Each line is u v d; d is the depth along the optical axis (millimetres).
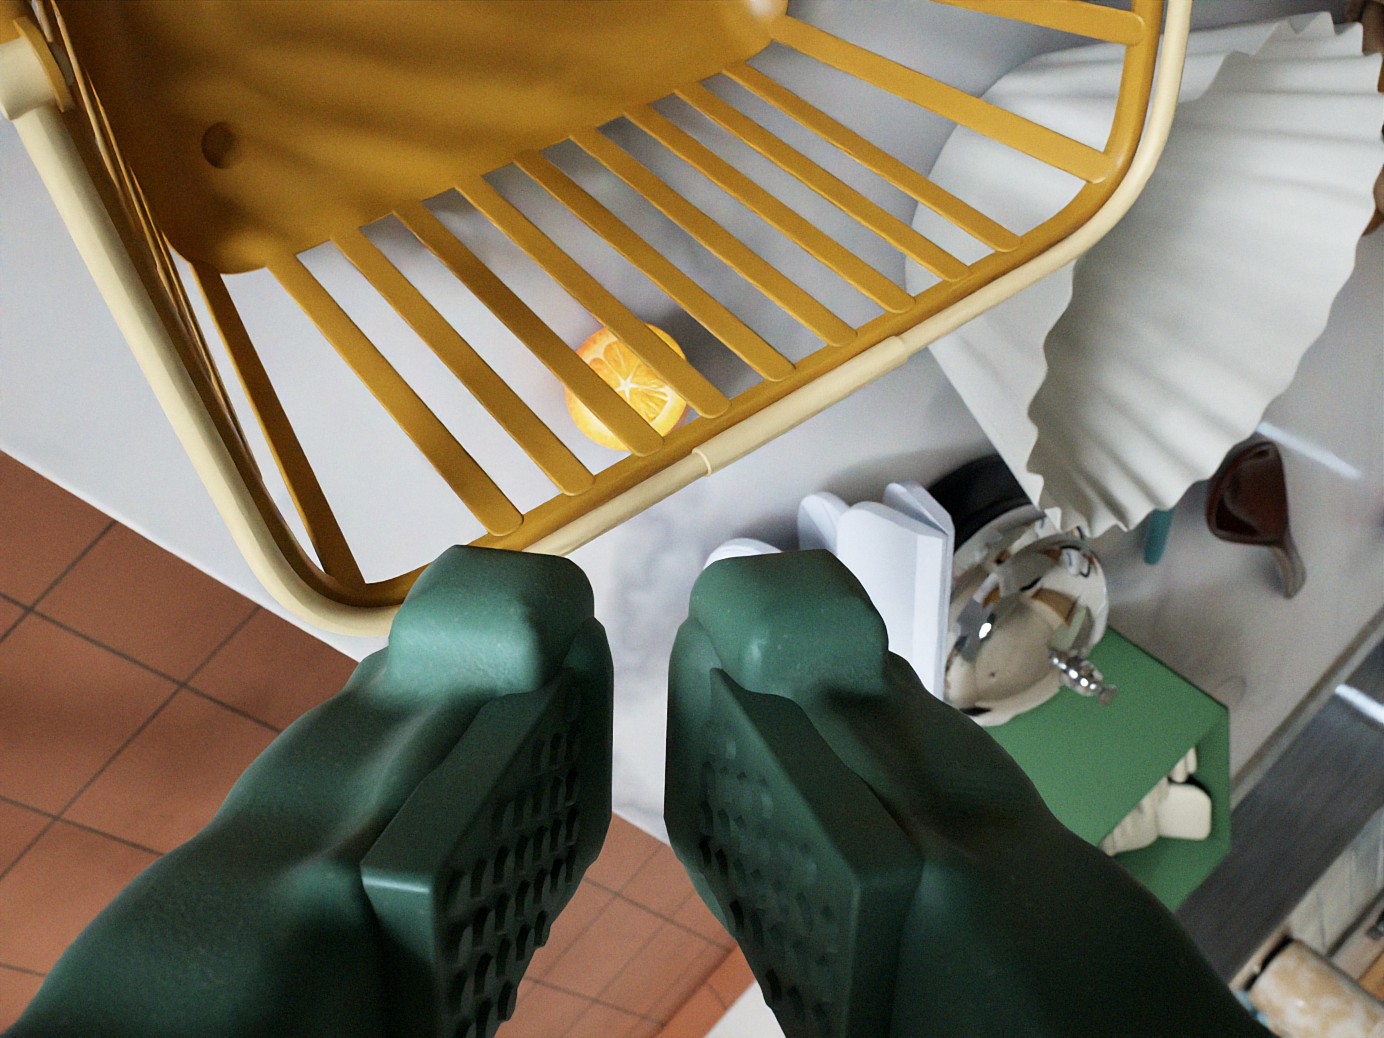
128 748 1321
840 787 87
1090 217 176
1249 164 288
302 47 171
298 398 202
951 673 329
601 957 2170
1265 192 293
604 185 217
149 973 69
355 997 75
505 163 189
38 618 1178
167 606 1259
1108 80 236
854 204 178
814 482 302
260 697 1395
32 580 1154
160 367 100
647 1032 2431
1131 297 317
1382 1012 1027
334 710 97
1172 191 304
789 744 92
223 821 84
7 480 1090
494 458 234
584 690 103
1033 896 78
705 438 150
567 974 2128
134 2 154
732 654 100
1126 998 71
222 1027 66
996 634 320
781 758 90
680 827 110
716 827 103
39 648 1195
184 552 204
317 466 211
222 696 1362
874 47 240
